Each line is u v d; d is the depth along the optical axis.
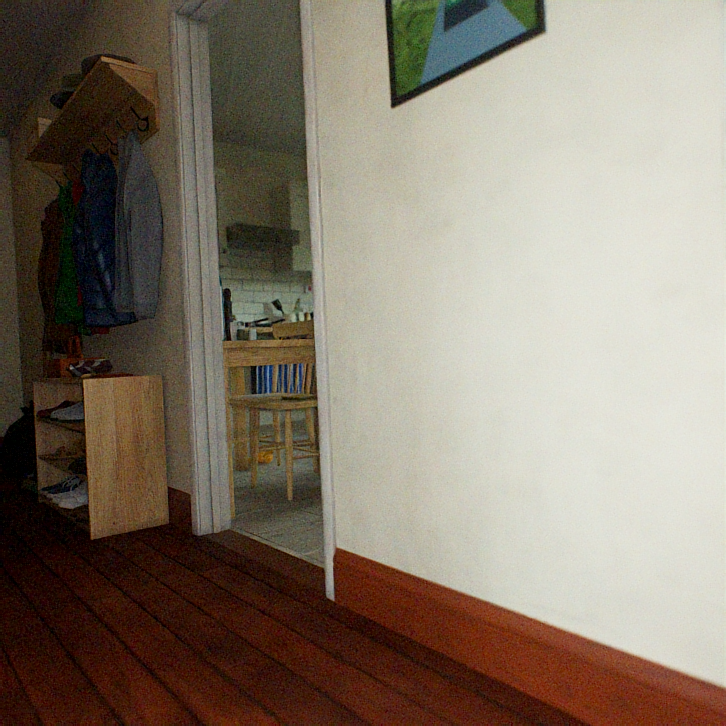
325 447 1.724
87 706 1.246
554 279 1.153
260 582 1.894
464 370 1.334
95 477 2.446
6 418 4.935
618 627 1.084
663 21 0.980
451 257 1.349
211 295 2.466
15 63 3.842
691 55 0.950
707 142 0.938
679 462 0.991
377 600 1.571
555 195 1.143
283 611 1.670
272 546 2.248
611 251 1.064
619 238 1.052
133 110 2.583
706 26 0.931
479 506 1.318
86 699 1.272
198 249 2.435
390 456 1.534
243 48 3.777
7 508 3.042
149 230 2.552
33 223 4.429
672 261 0.985
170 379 2.600
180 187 2.409
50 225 3.514
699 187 0.949
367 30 1.531
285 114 4.834
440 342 1.385
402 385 1.489
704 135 0.940
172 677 1.345
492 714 1.160
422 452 1.446
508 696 1.217
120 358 3.085
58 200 3.256
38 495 3.145
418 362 1.443
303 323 3.703
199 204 2.428
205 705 1.231
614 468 1.077
